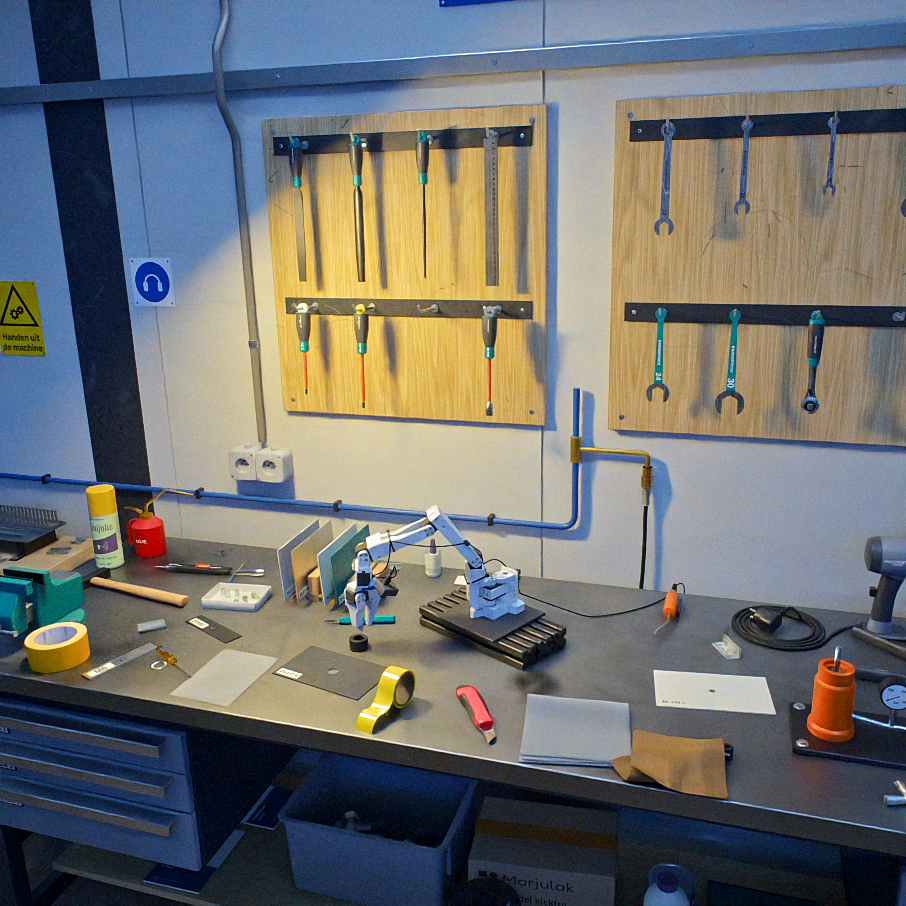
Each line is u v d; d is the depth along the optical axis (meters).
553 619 1.887
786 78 1.695
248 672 1.707
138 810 1.756
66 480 2.483
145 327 2.292
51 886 2.101
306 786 2.093
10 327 2.423
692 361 1.875
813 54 1.671
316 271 2.083
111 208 2.223
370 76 1.916
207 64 2.046
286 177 2.042
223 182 2.114
